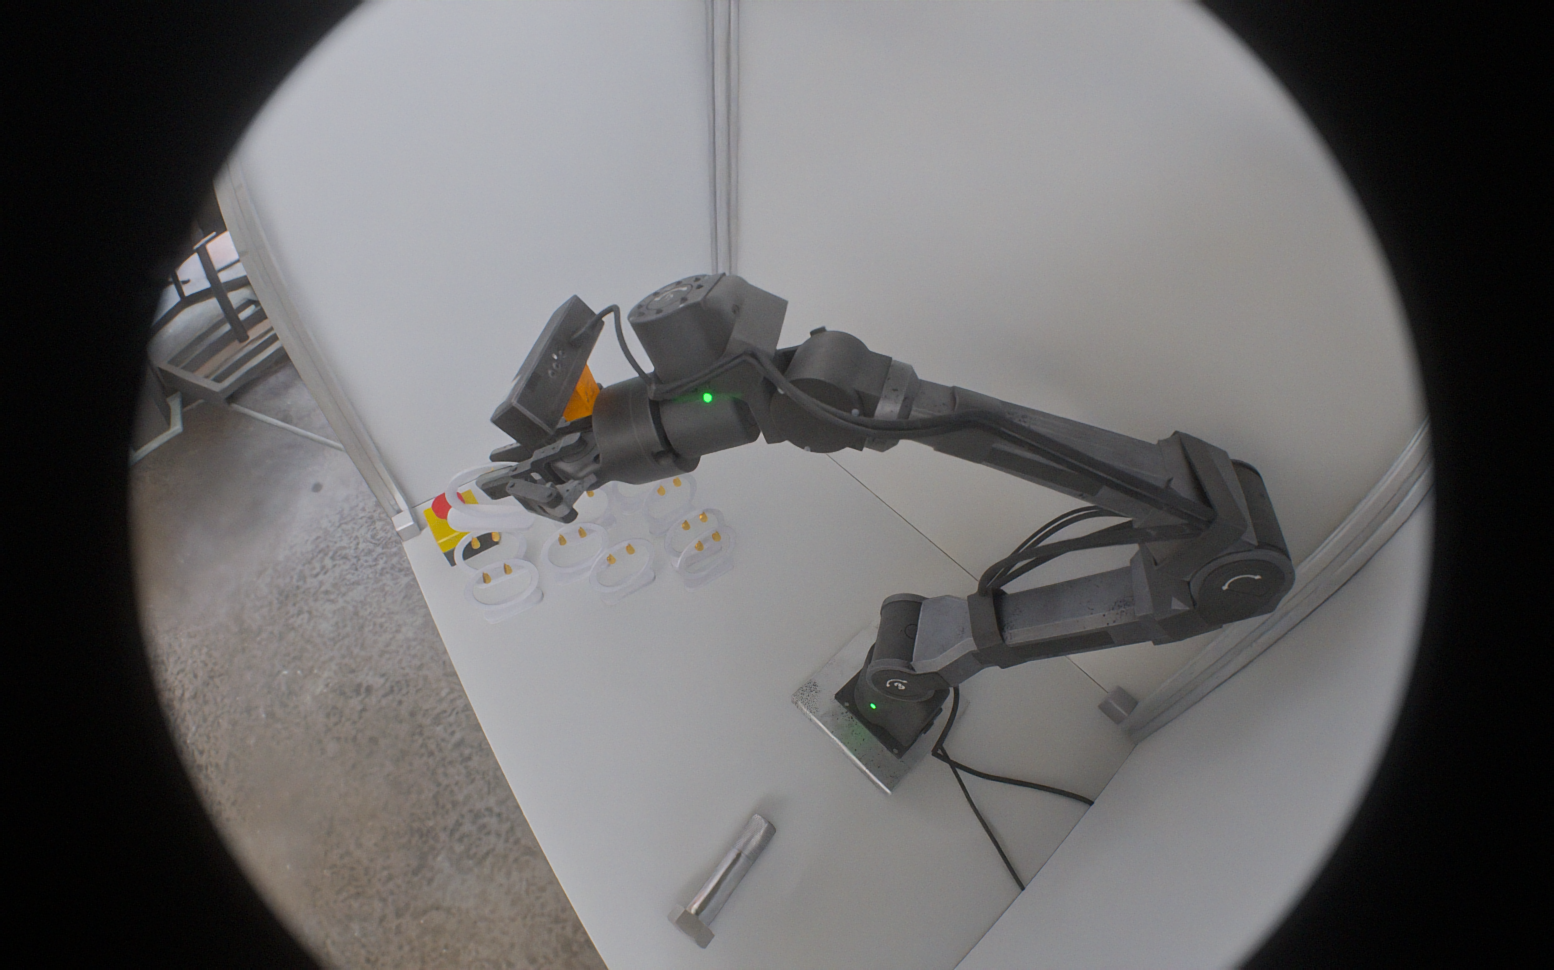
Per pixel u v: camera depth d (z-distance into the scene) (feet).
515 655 2.140
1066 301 1.617
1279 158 1.029
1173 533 0.960
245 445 6.889
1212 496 0.945
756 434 1.266
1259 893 0.606
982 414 1.011
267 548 5.814
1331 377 1.145
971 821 1.824
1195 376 1.415
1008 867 1.715
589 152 2.143
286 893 3.614
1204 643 1.720
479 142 1.867
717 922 1.597
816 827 1.797
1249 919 0.574
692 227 2.666
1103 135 1.316
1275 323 1.202
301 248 1.692
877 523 2.685
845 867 1.719
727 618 2.302
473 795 4.359
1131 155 1.288
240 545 5.809
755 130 2.301
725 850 1.736
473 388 2.452
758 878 1.686
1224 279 1.253
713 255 2.813
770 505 2.727
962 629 1.555
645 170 2.339
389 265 1.925
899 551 2.579
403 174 1.772
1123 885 1.056
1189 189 1.221
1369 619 0.925
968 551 2.455
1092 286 1.533
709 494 2.755
